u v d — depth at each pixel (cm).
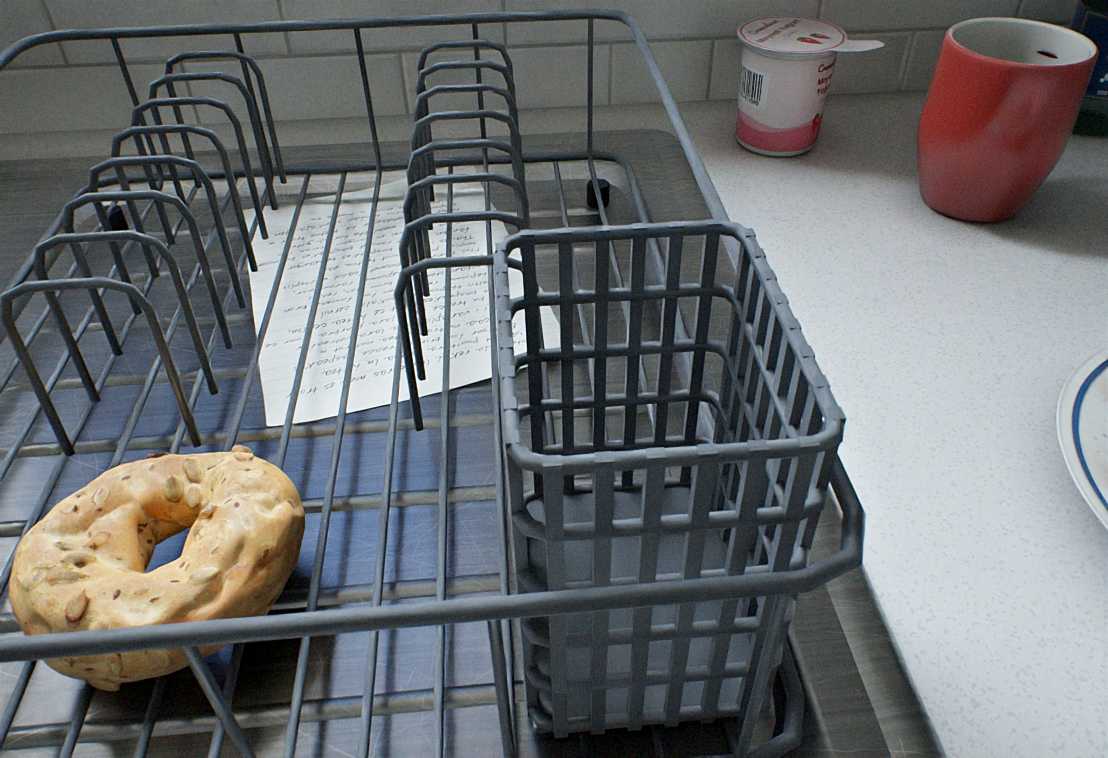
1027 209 51.5
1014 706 27.6
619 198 53.8
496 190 54.7
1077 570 31.5
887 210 51.6
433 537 33.5
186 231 50.7
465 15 47.6
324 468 36.4
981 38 49.4
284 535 28.5
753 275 24.0
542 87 62.4
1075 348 41.4
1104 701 27.6
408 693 28.2
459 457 36.8
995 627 29.8
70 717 28.0
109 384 40.5
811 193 53.2
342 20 47.2
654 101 63.9
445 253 48.5
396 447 37.3
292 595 31.2
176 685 28.8
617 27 60.2
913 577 31.4
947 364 40.6
